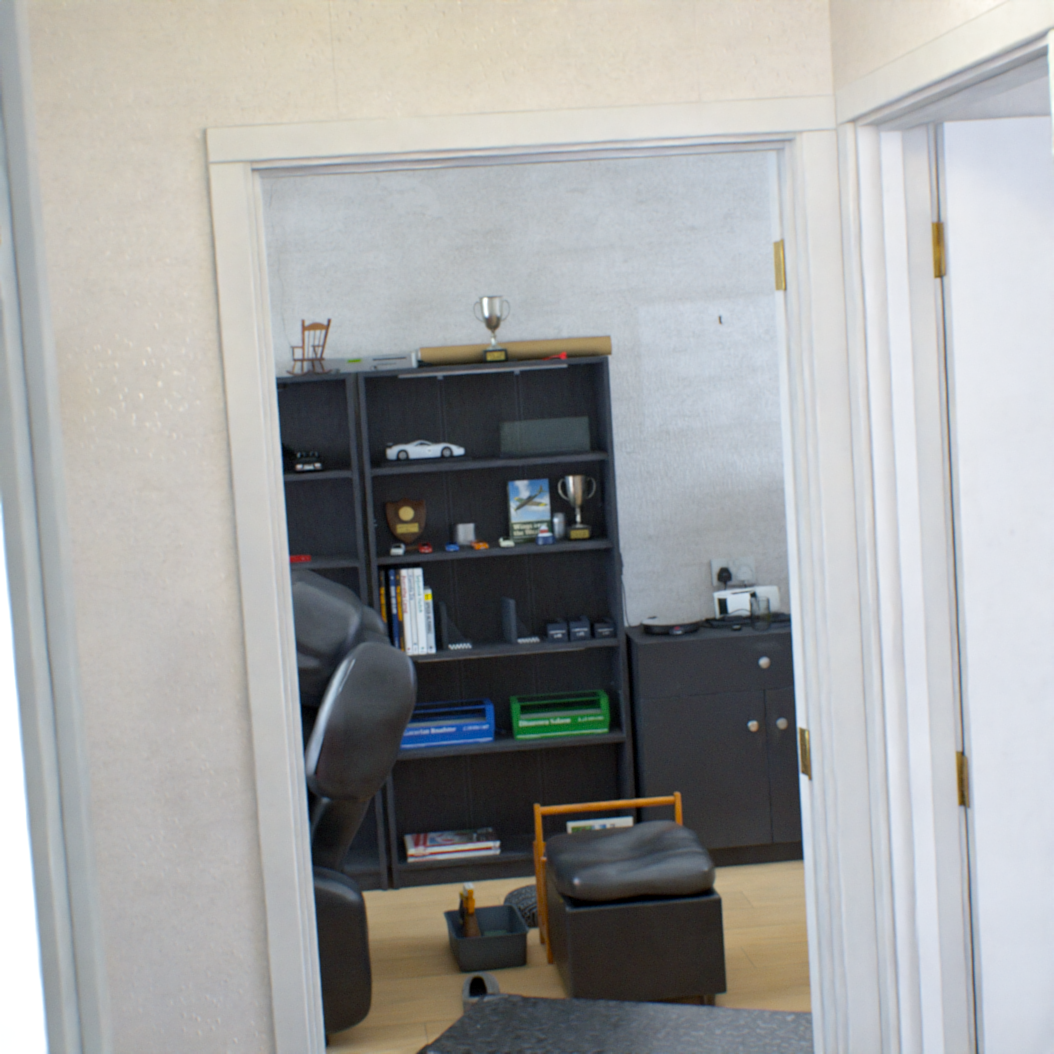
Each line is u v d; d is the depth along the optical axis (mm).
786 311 3198
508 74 2978
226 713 3012
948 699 2987
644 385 6837
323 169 2990
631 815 6665
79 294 2942
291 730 3023
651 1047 3983
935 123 3048
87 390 2954
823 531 3069
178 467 2976
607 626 6670
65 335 2944
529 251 6762
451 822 6874
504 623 6737
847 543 3071
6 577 855
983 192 2888
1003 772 2961
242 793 3024
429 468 6519
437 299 6744
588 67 2989
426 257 6730
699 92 3008
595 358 6534
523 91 2982
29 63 982
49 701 973
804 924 5942
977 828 2963
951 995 3024
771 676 6550
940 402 2959
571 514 6830
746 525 6911
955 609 2987
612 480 6569
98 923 1009
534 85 2983
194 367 2967
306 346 6714
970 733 2952
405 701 5084
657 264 6809
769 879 6452
